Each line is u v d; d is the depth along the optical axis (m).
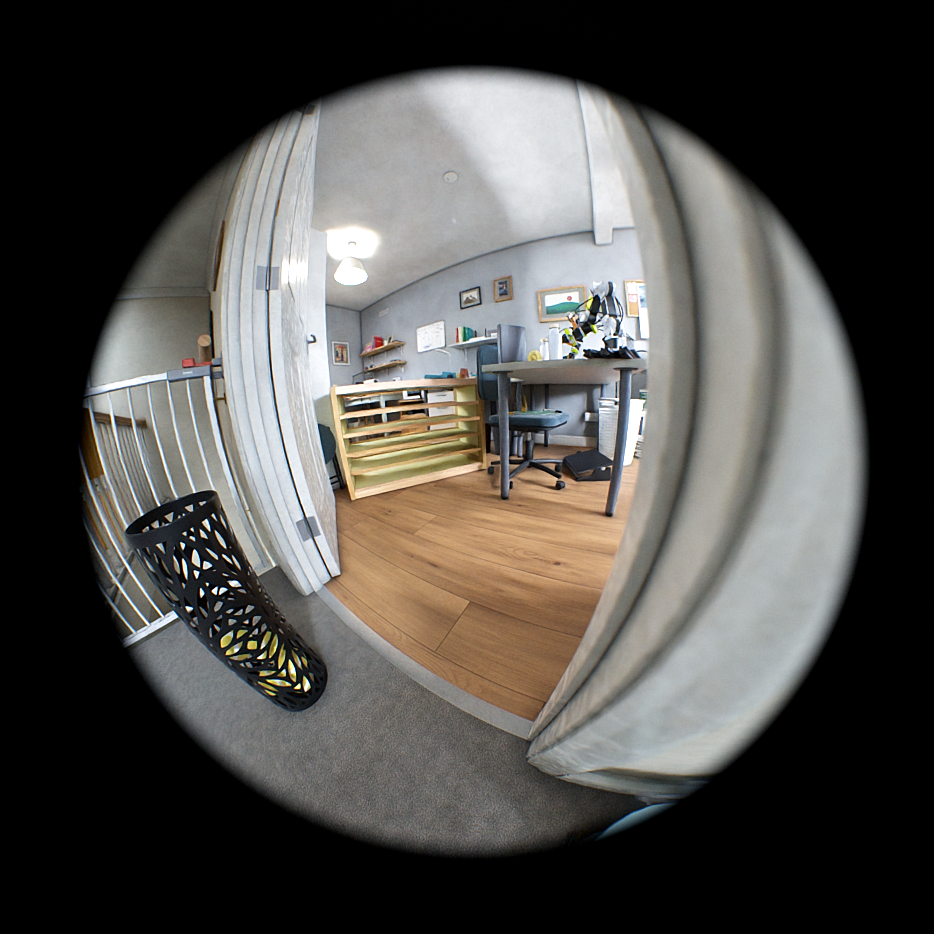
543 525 0.947
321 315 1.160
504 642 0.450
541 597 0.576
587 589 0.576
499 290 2.134
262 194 0.217
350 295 2.623
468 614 0.540
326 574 0.631
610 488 0.920
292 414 0.518
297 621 0.459
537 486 1.364
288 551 0.516
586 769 0.094
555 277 1.823
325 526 0.683
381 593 0.609
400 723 0.261
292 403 0.532
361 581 0.652
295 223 0.405
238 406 0.376
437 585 0.650
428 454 1.609
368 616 0.520
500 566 0.724
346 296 2.622
